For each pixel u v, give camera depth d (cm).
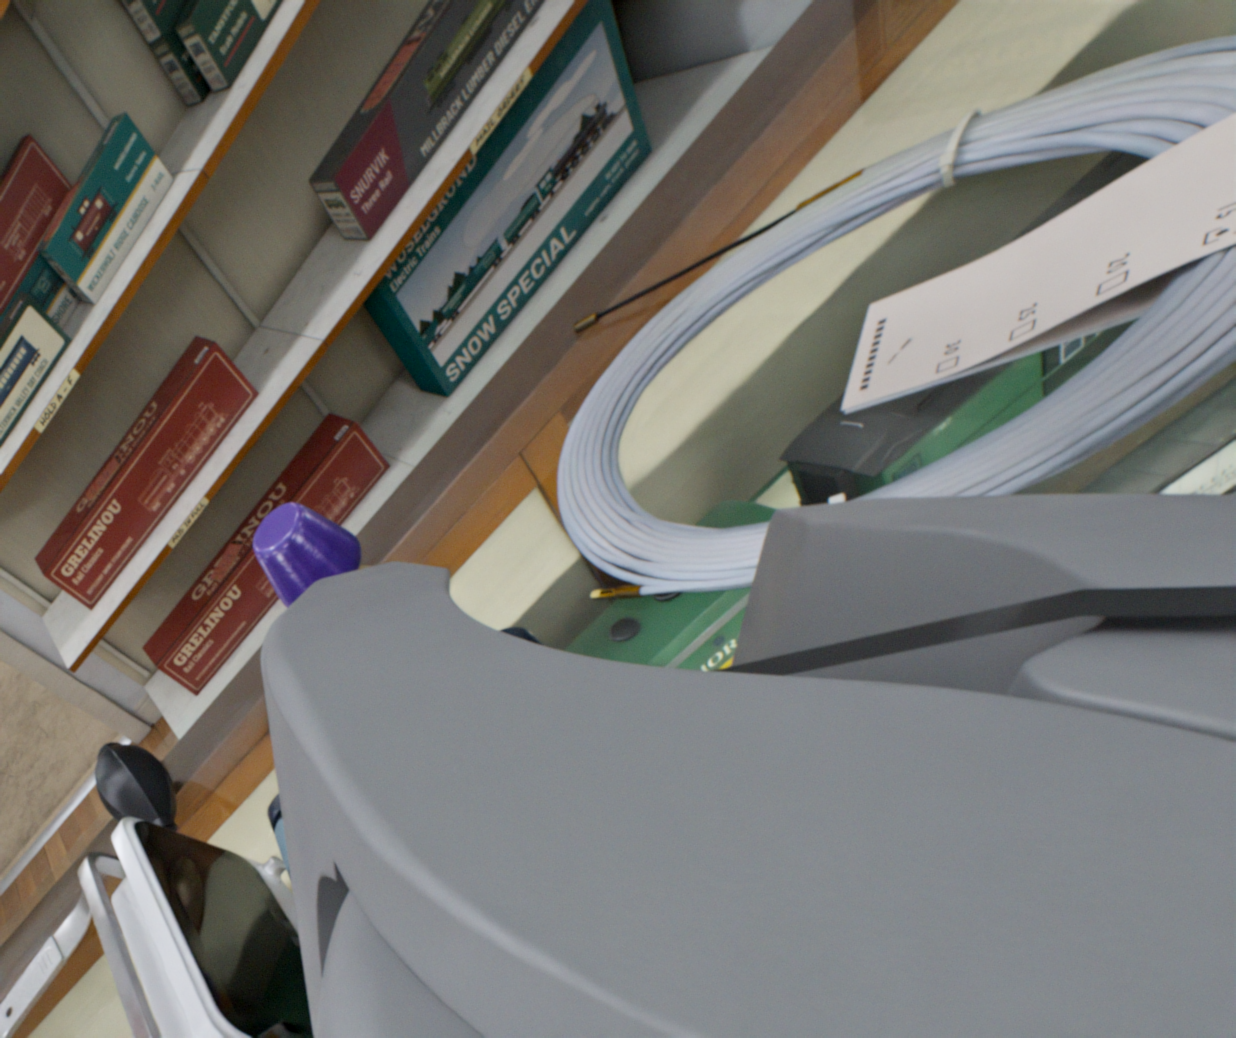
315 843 8.0
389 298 172.7
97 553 182.5
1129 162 49.0
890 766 5.4
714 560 36.7
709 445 64.8
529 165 168.9
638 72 188.9
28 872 263.1
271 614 204.6
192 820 65.6
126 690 236.5
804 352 62.9
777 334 61.1
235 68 145.1
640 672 7.0
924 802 5.1
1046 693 5.9
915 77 54.2
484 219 171.2
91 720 276.4
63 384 151.6
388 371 207.0
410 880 5.5
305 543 35.3
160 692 228.0
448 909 5.1
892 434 50.7
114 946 37.0
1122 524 7.7
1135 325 30.7
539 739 6.4
